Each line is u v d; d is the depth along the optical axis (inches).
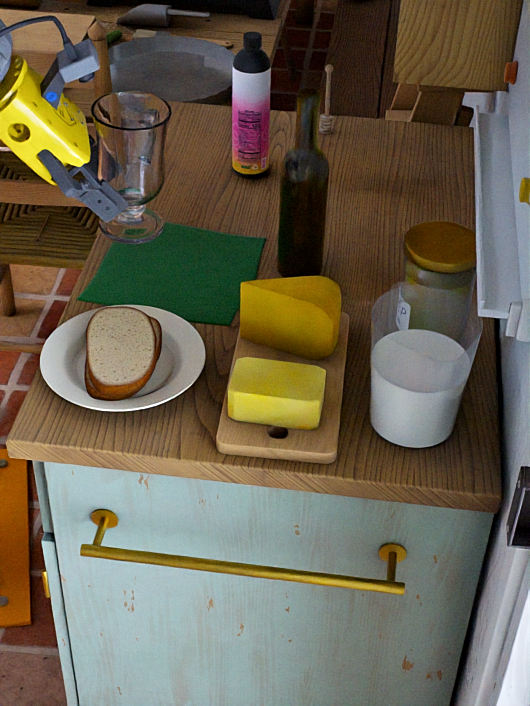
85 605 54.51
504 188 50.29
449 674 54.16
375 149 66.82
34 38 84.95
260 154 62.89
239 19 90.51
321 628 53.17
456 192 63.27
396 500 46.17
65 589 53.89
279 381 46.90
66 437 47.25
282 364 47.76
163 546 50.82
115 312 51.43
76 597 54.19
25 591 82.22
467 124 70.48
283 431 47.37
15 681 76.93
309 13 161.27
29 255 85.56
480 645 49.60
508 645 40.37
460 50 57.22
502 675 41.03
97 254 57.67
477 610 51.64
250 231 59.68
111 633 55.72
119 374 48.01
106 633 55.78
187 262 57.27
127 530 50.44
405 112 84.43
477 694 43.85
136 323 50.82
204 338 52.60
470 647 53.48
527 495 35.92
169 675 57.41
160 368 50.55
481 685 43.33
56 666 77.93
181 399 49.27
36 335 106.09
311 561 50.12
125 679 58.19
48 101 41.65
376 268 57.34
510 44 56.66
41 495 50.40
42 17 39.09
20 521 87.42
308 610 52.42
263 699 57.67
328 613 52.36
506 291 44.25
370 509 47.42
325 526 48.49
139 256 57.57
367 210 61.58
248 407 46.71
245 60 59.40
